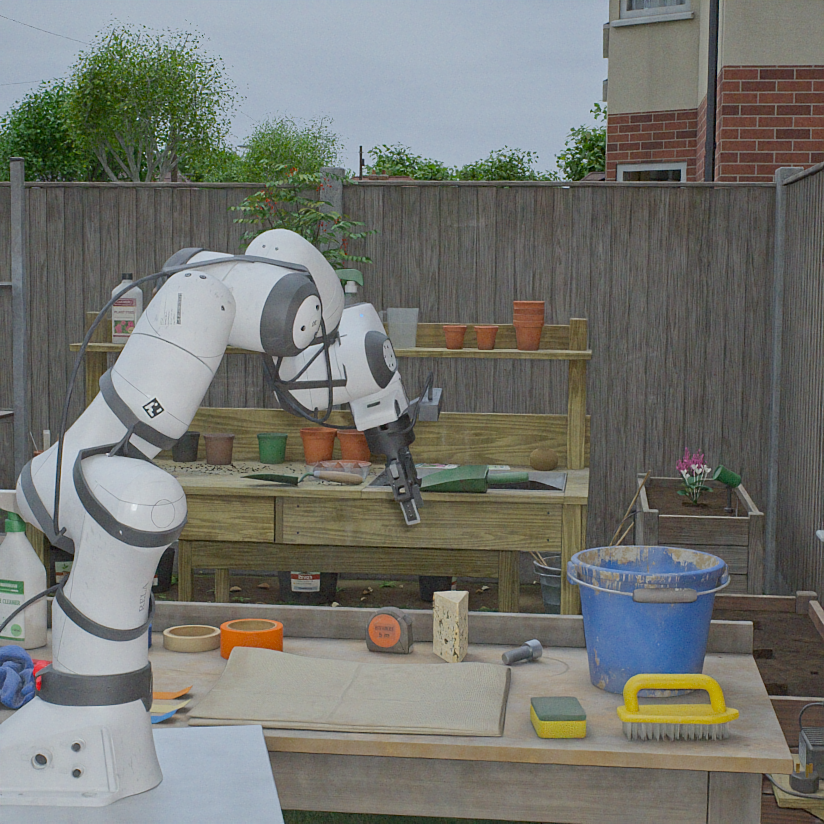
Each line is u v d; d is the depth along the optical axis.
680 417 7.024
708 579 2.311
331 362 2.337
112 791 1.809
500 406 7.114
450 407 7.138
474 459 4.638
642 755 2.066
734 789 2.085
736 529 5.319
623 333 7.020
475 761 2.124
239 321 1.957
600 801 2.110
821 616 3.815
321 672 2.403
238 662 2.420
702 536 5.334
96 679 1.810
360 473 4.257
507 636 2.642
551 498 4.032
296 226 6.572
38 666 1.881
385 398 2.425
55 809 1.777
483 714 2.211
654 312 6.998
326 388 2.343
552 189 6.996
